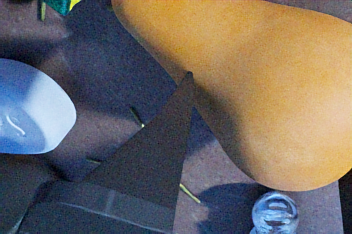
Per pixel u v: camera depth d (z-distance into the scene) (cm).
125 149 11.4
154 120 13.2
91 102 26.8
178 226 31.7
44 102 24.2
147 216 10.1
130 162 11.1
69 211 9.6
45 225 10.2
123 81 25.1
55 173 31.2
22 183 29.5
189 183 28.7
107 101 26.4
